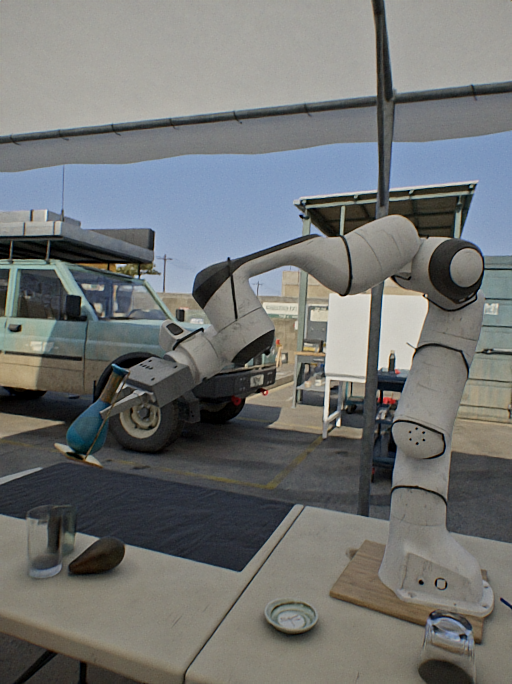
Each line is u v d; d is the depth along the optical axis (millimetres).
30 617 853
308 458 4668
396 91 2377
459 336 933
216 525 1272
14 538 1143
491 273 7090
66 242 5210
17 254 6406
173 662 759
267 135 2668
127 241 6483
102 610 883
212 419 6036
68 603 899
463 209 8442
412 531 971
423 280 900
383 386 4169
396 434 922
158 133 2899
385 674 758
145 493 1476
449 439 1014
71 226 5027
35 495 1413
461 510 3512
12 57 2376
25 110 2914
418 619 888
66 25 2107
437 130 2368
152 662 762
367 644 827
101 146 3040
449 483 4125
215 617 880
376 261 856
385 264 865
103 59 2320
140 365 893
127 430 4598
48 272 6094
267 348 875
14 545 1109
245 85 2462
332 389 7335
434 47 2078
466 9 1861
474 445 5576
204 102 2630
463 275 845
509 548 1229
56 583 963
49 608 881
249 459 4529
